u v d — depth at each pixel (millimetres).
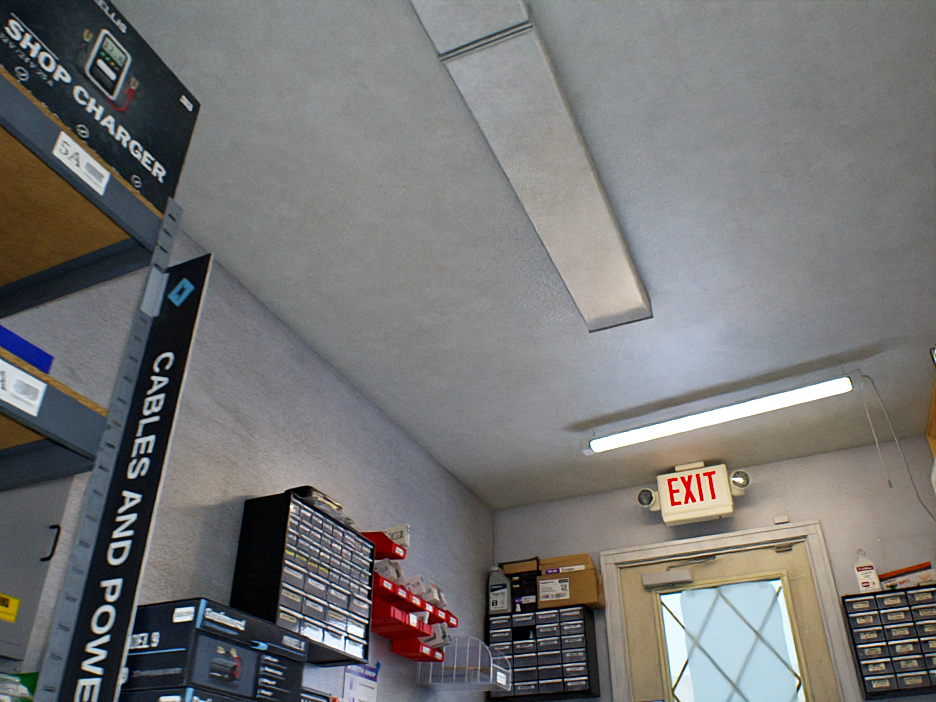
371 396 3223
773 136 2054
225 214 2301
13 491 1515
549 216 2210
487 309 2713
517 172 2066
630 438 3340
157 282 1304
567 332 2835
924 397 3260
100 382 1919
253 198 2246
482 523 4110
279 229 2359
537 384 3147
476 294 2640
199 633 943
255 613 2113
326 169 2153
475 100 1866
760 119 2006
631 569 3852
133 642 968
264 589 2142
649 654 3611
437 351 2937
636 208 2289
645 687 3544
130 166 1338
